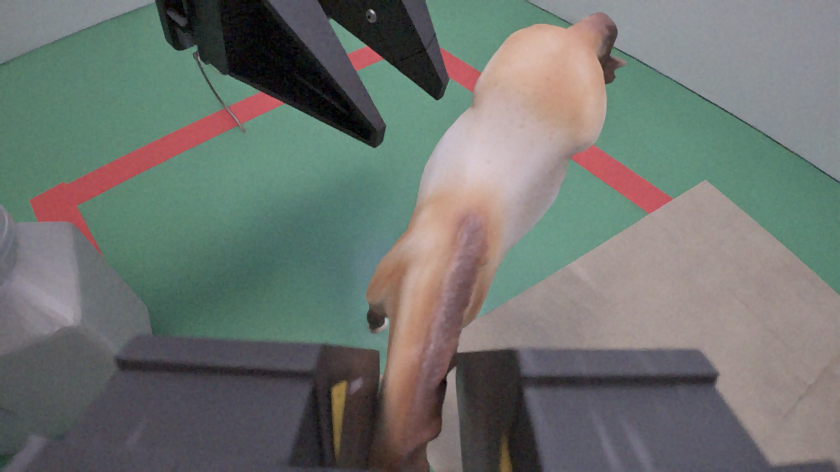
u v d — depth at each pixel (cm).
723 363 35.3
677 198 45.8
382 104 53.0
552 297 38.6
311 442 5.5
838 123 45.7
